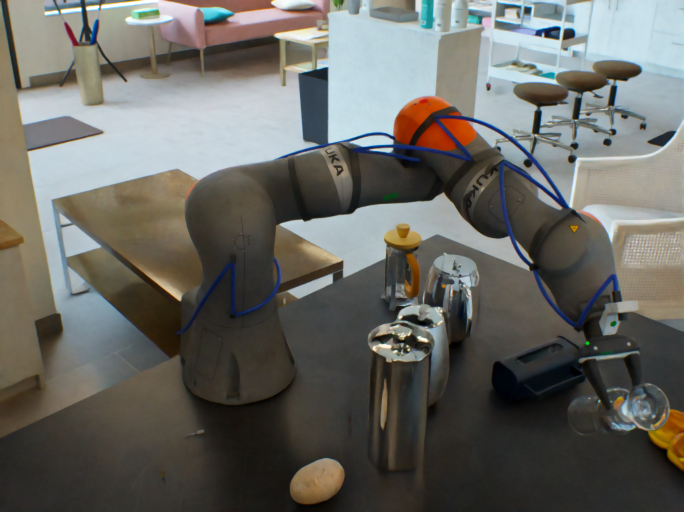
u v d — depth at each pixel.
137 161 4.923
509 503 1.319
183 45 6.903
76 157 4.978
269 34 7.185
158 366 1.666
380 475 1.376
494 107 6.134
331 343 1.755
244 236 1.397
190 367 1.588
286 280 2.620
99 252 3.410
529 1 7.979
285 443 1.450
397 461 1.373
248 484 1.352
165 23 6.618
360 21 4.537
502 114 5.963
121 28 6.949
